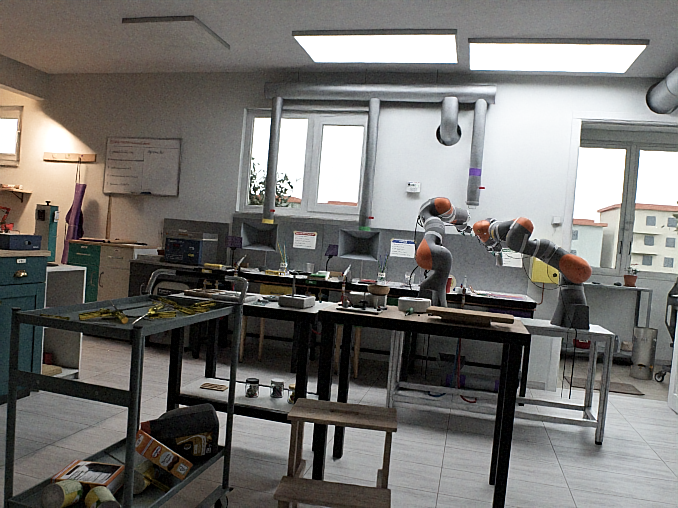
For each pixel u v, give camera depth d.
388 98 4.672
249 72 5.129
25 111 5.773
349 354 2.748
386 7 3.460
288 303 2.511
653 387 4.897
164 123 5.355
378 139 4.833
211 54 4.688
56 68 5.467
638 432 3.544
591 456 3.049
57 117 5.670
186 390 2.701
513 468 2.802
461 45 4.002
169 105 5.340
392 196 4.808
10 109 5.899
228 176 5.190
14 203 5.817
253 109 5.185
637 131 6.070
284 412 2.496
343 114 4.973
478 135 4.477
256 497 2.275
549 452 3.070
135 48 4.667
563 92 4.450
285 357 4.970
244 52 4.571
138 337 1.450
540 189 4.503
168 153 5.332
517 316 3.953
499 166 4.582
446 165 4.690
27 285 3.114
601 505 2.433
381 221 4.834
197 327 4.623
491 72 4.550
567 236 4.442
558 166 4.466
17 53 5.029
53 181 5.687
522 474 2.732
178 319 1.682
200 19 3.906
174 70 5.258
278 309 2.448
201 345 5.172
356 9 3.530
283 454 2.755
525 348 3.974
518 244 3.428
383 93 4.650
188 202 5.297
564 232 4.448
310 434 3.072
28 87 5.449
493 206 4.598
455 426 3.412
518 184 4.546
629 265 6.136
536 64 4.142
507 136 4.564
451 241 4.670
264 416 2.500
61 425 2.861
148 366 4.235
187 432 1.932
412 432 3.241
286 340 4.993
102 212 5.539
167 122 5.347
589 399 3.591
